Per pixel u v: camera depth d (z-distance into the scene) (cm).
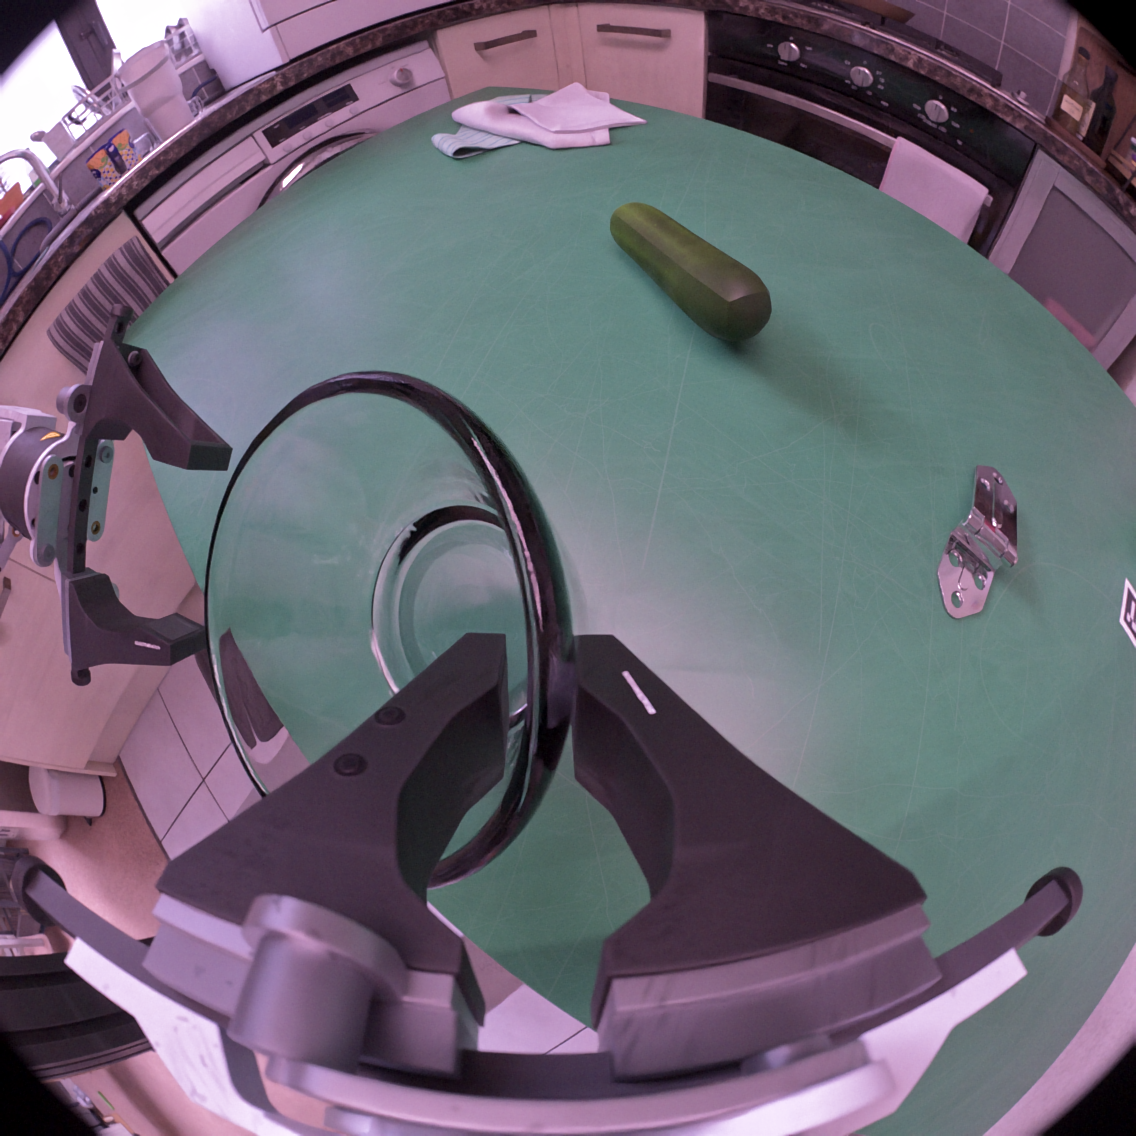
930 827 16.8
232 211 50.5
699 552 22.9
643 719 8.2
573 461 25.2
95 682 75.0
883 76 35.3
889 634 20.5
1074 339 26.5
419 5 42.1
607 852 18.7
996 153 31.9
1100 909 10.3
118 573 71.4
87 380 12.2
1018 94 23.1
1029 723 17.4
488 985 35.8
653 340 27.7
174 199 41.0
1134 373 36.7
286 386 29.9
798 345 26.8
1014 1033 8.4
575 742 9.9
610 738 8.6
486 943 17.4
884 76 35.1
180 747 93.4
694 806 6.2
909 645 20.2
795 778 18.9
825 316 27.6
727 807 6.1
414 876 6.1
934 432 24.0
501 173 37.9
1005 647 19.2
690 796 6.4
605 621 22.2
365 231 36.6
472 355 28.6
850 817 17.8
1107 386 24.3
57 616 59.4
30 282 26.0
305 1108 51.1
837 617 21.1
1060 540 20.5
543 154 39.0
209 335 34.7
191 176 40.9
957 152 37.8
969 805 16.7
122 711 89.9
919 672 19.6
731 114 62.7
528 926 17.6
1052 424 23.4
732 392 25.9
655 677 9.4
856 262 29.8
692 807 6.2
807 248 30.5
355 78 47.2
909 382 25.4
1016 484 22.2
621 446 25.3
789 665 20.7
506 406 26.9
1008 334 26.7
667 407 25.9
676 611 22.1
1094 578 19.2
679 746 7.5
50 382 39.8
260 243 40.3
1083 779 15.1
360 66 45.7
